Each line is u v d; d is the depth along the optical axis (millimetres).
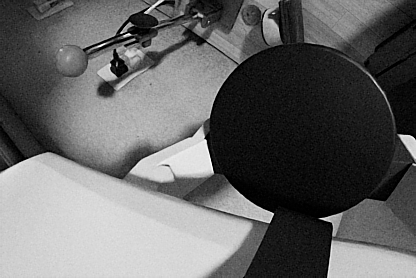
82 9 436
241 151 52
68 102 330
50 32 382
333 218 371
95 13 440
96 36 409
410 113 136
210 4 346
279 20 272
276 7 287
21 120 283
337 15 259
